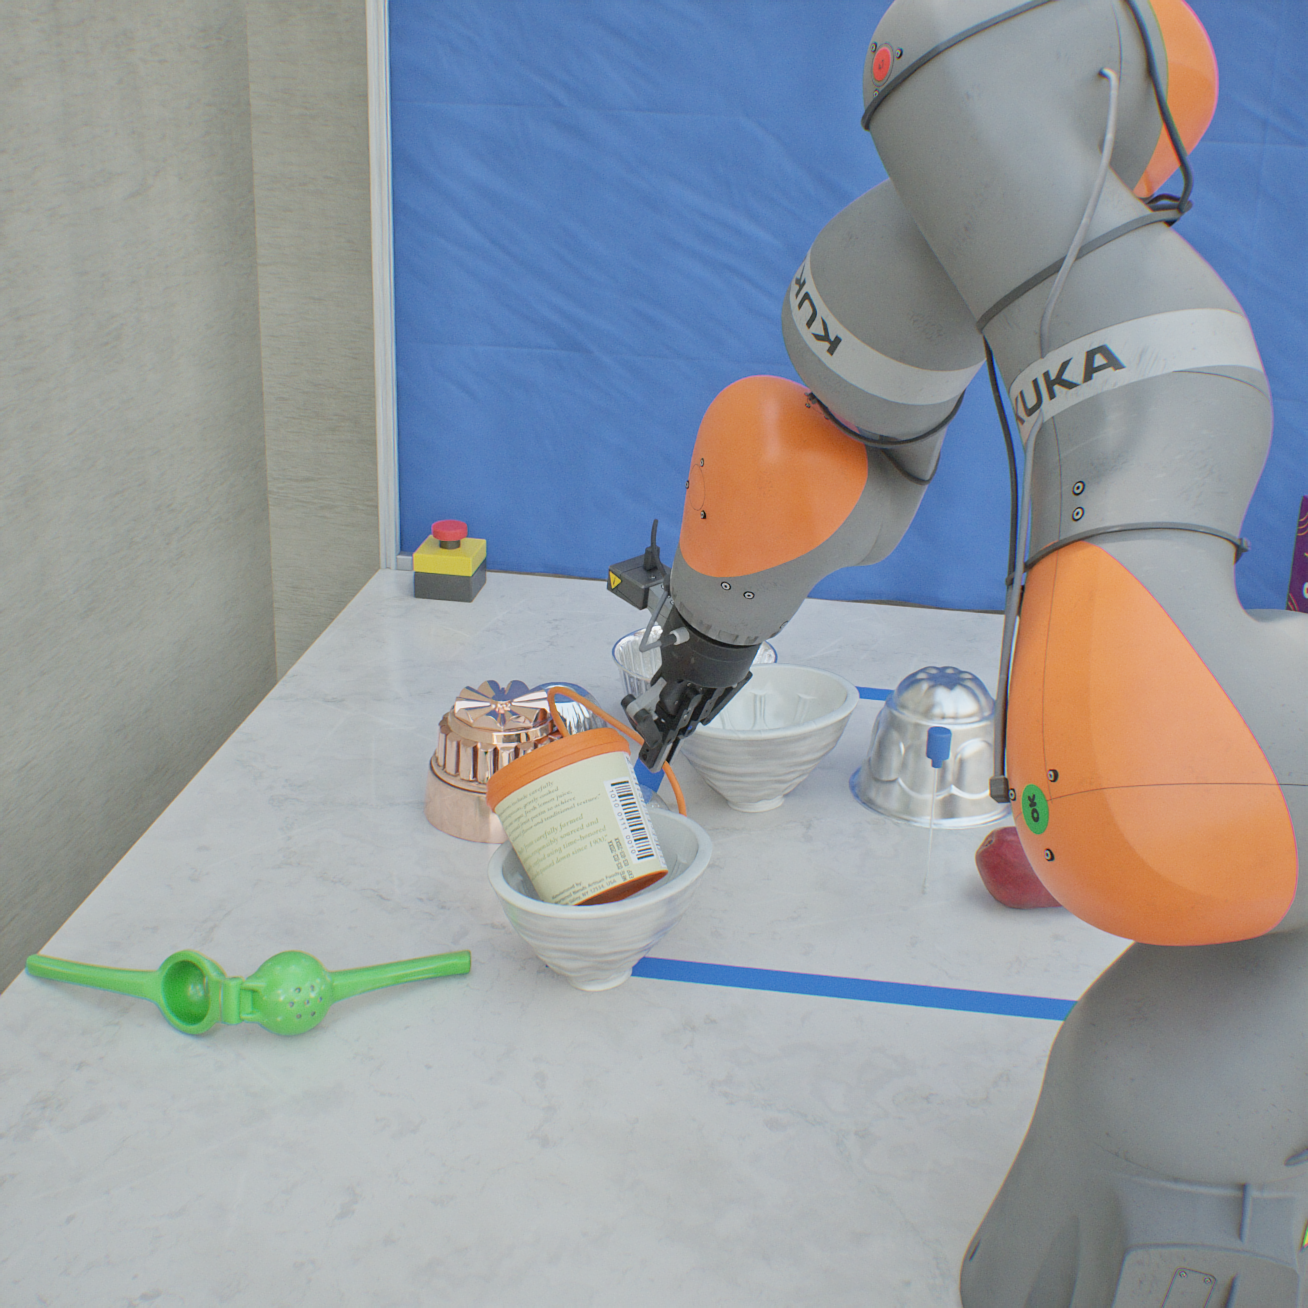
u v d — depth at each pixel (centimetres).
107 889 162.5
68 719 209.9
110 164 206.3
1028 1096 138.7
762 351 221.0
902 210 123.0
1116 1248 104.2
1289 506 217.3
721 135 213.0
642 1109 136.3
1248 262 208.8
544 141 216.6
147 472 222.4
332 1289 118.4
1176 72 111.4
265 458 255.1
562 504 231.7
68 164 197.7
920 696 177.5
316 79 236.2
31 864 205.0
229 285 238.7
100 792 218.9
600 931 142.1
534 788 143.5
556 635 217.0
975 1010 148.9
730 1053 142.9
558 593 229.0
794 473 137.2
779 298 218.5
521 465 230.6
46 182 193.9
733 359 221.7
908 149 109.2
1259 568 220.3
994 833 163.0
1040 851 100.6
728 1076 140.2
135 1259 120.3
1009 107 106.0
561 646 214.1
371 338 246.5
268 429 253.9
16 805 200.8
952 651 215.5
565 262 221.1
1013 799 102.6
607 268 220.4
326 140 238.6
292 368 250.2
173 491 229.4
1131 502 101.6
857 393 127.6
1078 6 108.5
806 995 150.4
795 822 177.0
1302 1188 105.8
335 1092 137.2
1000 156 105.9
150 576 225.8
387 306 223.2
